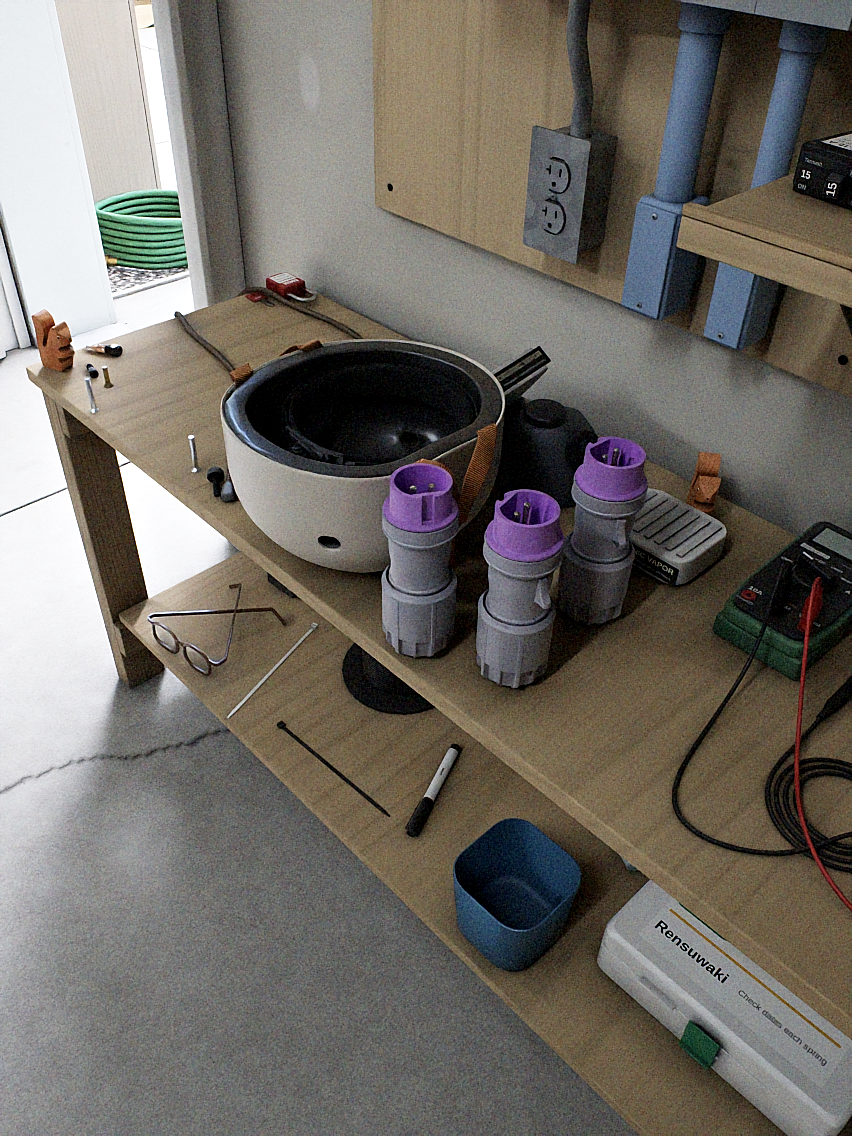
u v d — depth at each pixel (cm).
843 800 67.4
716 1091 88.6
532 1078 104.4
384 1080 103.9
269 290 130.1
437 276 117.1
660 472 99.5
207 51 127.5
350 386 89.2
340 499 72.8
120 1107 101.1
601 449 73.5
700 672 77.0
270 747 119.4
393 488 67.7
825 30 66.6
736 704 74.4
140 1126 99.7
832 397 85.5
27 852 125.0
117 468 126.0
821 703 74.6
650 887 96.8
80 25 261.0
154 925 117.5
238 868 124.0
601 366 104.0
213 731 141.8
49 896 120.1
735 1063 86.4
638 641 79.6
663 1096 88.2
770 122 71.3
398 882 105.1
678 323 92.1
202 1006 109.8
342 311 128.2
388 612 74.5
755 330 81.6
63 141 215.0
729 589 85.1
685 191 79.7
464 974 113.5
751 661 73.1
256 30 121.9
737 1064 86.2
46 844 126.0
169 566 171.3
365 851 108.0
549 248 93.1
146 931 116.8
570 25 80.5
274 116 126.9
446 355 88.6
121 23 268.3
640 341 98.6
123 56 273.2
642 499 72.8
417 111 105.1
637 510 72.9
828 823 65.9
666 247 81.5
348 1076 104.2
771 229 50.1
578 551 76.7
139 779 134.6
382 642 78.9
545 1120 101.1
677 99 75.6
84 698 146.2
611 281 95.8
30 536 177.1
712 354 92.9
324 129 120.6
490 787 115.4
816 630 75.3
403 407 92.8
